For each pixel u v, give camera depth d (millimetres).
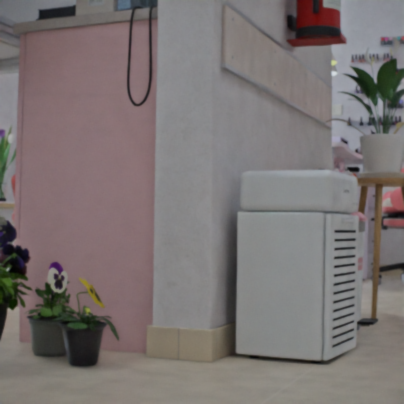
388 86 2786
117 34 2033
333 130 5605
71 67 2080
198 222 1895
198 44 1907
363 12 5543
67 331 1762
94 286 2037
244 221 1928
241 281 1927
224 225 1969
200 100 1901
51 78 2102
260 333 1900
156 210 1935
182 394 1494
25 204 2121
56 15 2166
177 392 1512
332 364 1843
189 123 1910
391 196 4288
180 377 1667
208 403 1419
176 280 1911
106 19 2038
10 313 2792
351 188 1977
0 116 6301
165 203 1927
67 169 2075
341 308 1908
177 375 1689
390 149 2769
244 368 1786
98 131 2045
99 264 2033
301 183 1863
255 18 2205
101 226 2034
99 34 2053
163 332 1908
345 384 1600
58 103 2092
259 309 1903
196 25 1910
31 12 2346
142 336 1984
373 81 2784
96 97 2050
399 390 1533
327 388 1560
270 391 1531
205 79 1898
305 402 1431
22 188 2125
